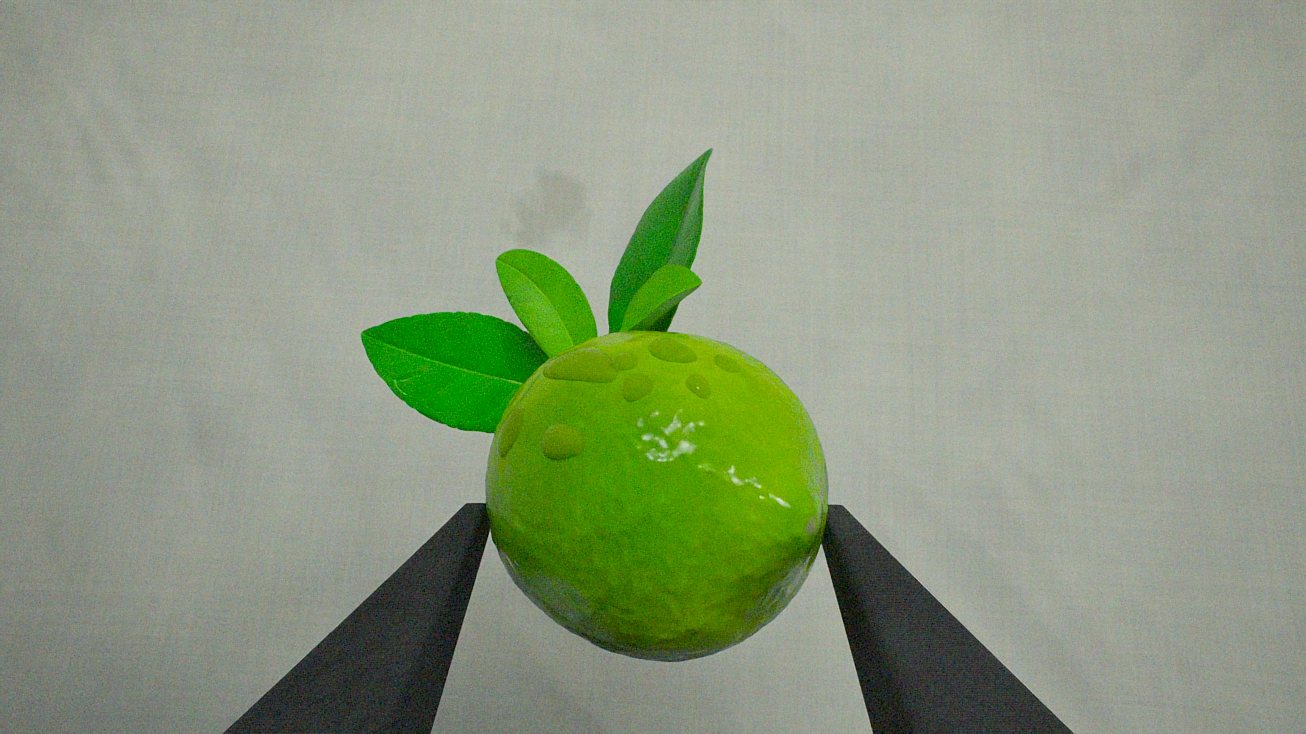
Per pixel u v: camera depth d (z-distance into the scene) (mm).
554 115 327
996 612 284
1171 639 284
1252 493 297
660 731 272
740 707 275
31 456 289
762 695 276
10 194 313
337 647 105
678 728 273
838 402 301
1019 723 94
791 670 278
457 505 289
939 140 329
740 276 313
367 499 288
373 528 286
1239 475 298
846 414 300
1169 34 344
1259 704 279
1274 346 311
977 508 293
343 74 330
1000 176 326
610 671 276
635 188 321
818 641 281
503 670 276
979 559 289
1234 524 294
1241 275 318
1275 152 331
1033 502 294
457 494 290
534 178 320
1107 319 312
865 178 324
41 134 320
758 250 315
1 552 281
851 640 121
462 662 276
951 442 299
